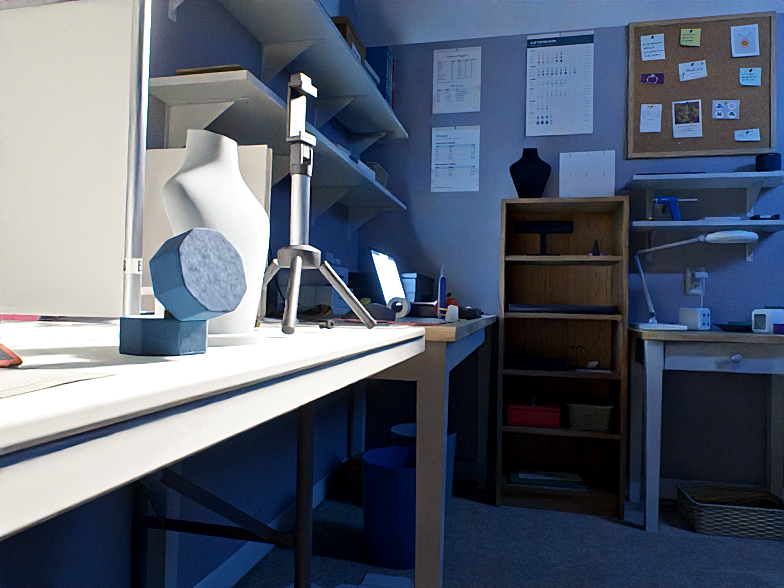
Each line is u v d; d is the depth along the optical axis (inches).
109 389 8.63
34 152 22.78
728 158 89.63
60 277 22.34
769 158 84.39
